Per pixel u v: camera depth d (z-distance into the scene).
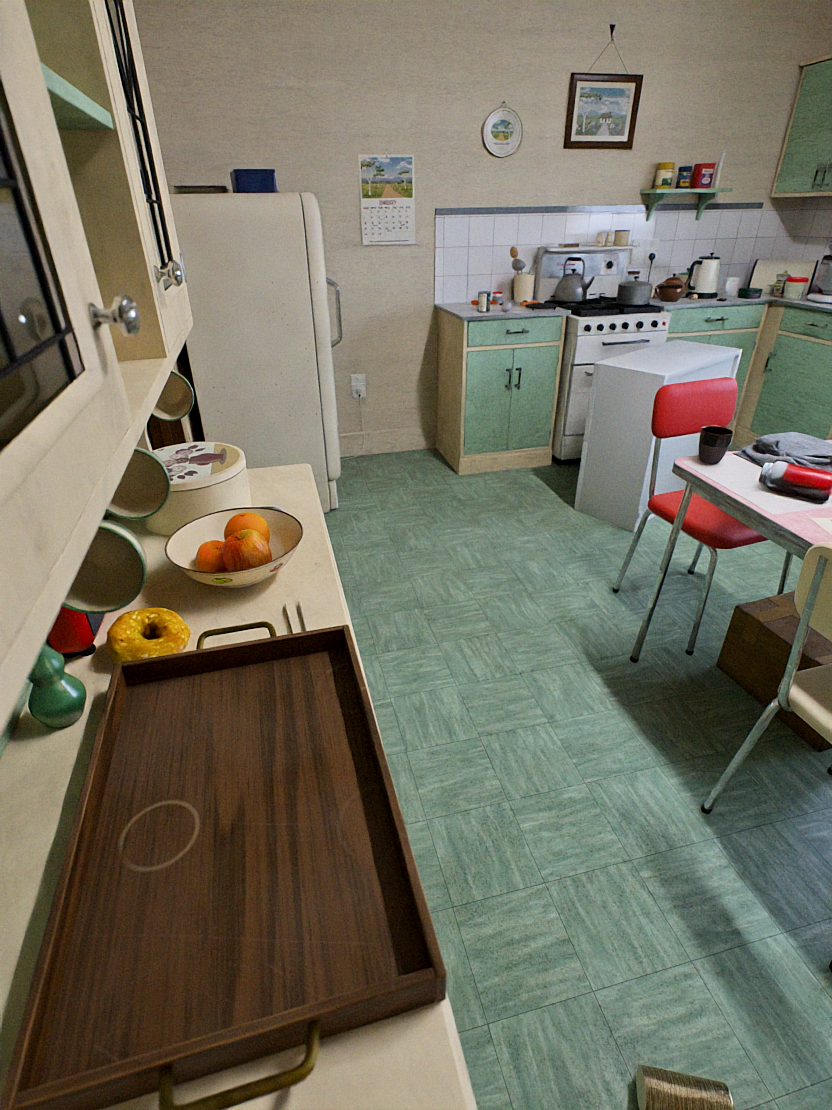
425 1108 0.397
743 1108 1.034
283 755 0.649
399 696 1.923
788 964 1.228
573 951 1.256
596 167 3.332
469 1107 0.399
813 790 1.590
